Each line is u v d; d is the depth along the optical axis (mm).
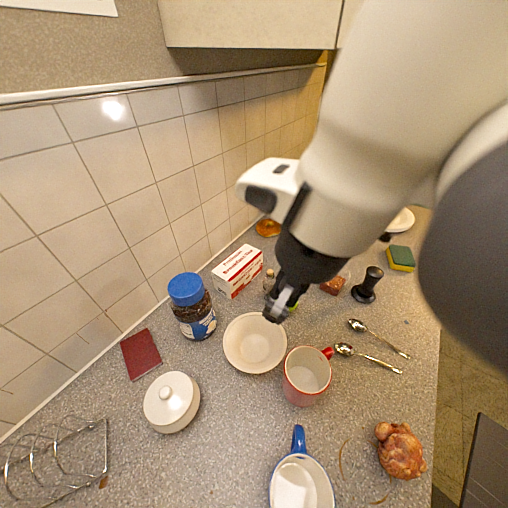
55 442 287
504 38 85
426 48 91
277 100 671
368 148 122
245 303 582
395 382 447
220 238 698
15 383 361
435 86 97
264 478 346
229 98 510
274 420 400
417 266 86
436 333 525
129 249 443
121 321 495
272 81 617
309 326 535
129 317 510
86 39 285
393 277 652
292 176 186
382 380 449
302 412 409
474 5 81
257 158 700
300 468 350
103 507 323
